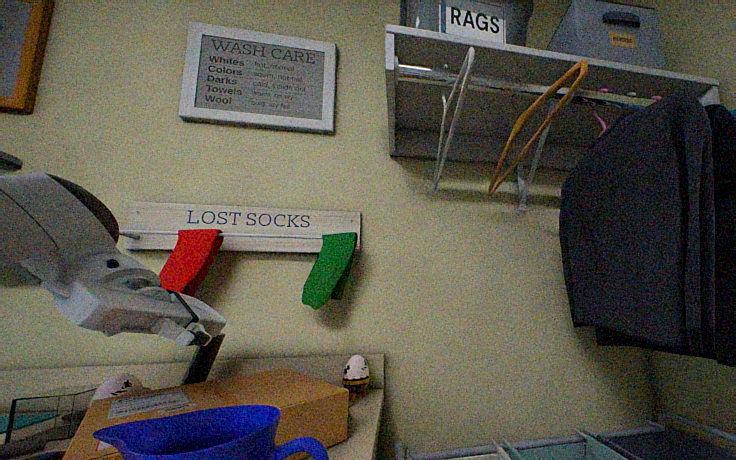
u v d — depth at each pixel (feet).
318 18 2.756
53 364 2.008
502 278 2.729
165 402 1.242
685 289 1.407
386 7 2.913
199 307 1.522
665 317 1.530
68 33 2.328
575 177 2.378
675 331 1.482
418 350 2.488
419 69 1.821
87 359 2.048
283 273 2.373
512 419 2.555
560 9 3.342
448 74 1.857
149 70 2.403
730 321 1.470
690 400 2.502
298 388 1.442
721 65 2.270
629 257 1.810
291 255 2.404
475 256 2.709
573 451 2.281
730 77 2.208
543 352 2.700
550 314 2.768
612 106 2.135
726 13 2.236
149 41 2.436
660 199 1.554
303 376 1.724
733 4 2.190
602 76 2.138
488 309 2.659
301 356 2.309
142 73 2.389
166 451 0.687
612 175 1.948
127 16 2.432
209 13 2.566
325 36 2.743
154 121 2.354
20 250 1.029
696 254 1.368
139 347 2.116
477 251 2.720
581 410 2.688
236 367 2.157
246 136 2.474
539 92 1.997
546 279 2.814
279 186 2.466
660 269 1.559
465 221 2.741
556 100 2.068
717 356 1.537
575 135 2.852
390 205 2.626
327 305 2.401
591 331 2.824
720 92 2.276
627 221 1.818
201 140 2.401
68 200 1.099
